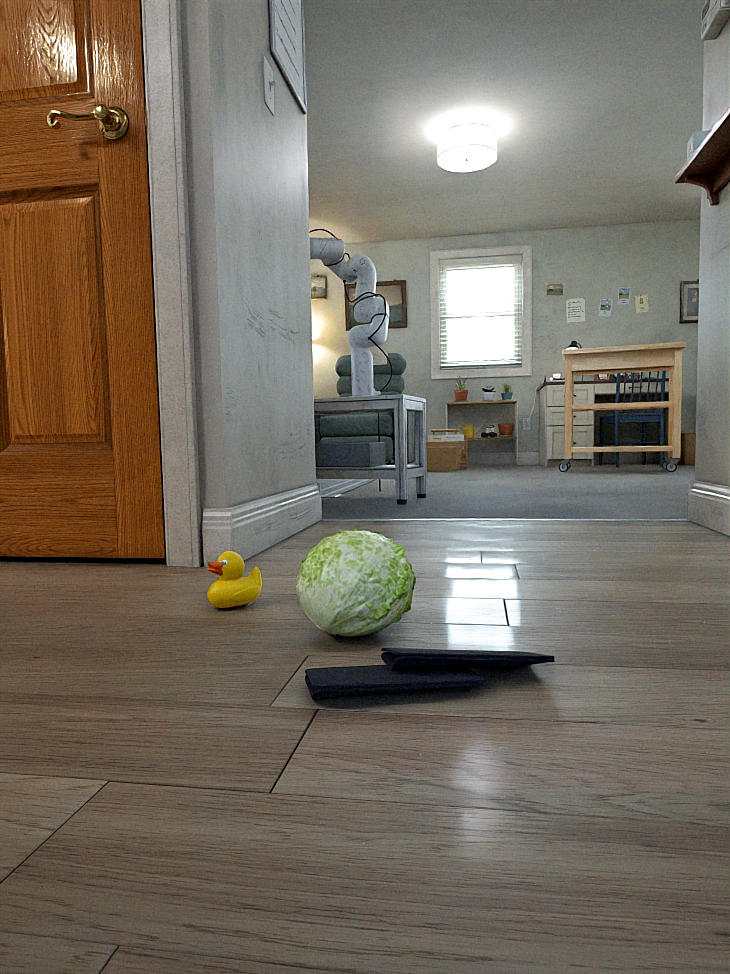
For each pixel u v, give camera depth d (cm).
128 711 62.7
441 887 37.3
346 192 499.8
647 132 410.2
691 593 105.1
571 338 601.6
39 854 41.1
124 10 130.4
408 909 35.6
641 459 598.9
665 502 248.0
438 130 402.3
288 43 181.3
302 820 44.2
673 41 315.9
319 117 383.4
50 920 35.3
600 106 376.8
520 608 98.1
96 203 135.9
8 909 36.2
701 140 167.2
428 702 63.6
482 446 622.9
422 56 324.3
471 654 66.3
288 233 182.6
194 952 33.0
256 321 155.2
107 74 132.1
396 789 48.0
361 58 325.1
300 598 83.9
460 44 315.1
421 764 51.6
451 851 40.6
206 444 135.1
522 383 612.1
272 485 166.7
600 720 58.8
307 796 47.2
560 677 69.5
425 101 367.5
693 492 191.1
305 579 81.3
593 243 591.7
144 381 136.2
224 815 45.0
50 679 71.8
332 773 50.5
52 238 137.8
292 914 35.4
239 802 46.6
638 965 31.6
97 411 139.6
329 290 634.7
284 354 178.0
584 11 292.3
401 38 309.5
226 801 46.7
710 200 174.0
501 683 68.1
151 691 67.7
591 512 219.9
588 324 598.1
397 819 44.1
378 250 623.8
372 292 265.2
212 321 132.7
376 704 63.3
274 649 80.7
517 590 109.5
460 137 385.4
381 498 288.1
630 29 305.9
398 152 432.0
